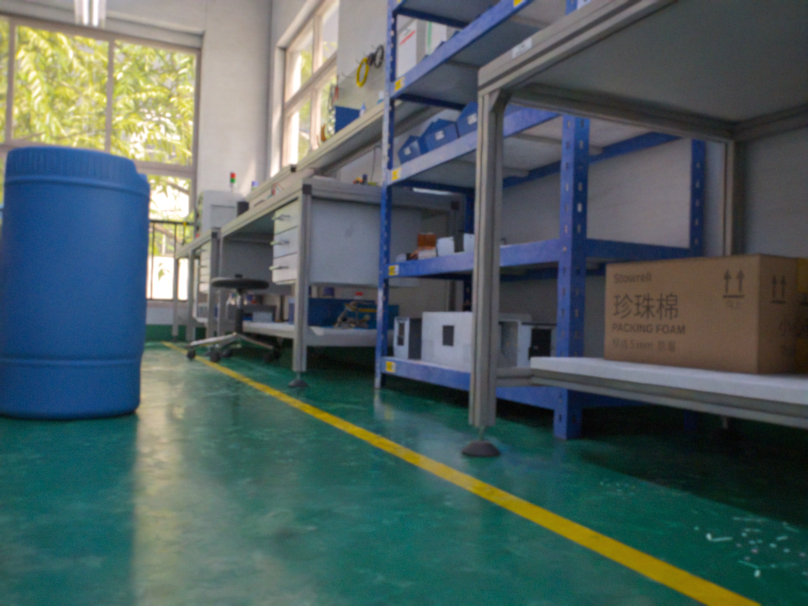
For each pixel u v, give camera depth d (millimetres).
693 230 1773
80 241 1652
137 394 1807
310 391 2463
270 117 6404
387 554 792
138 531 847
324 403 2138
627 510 1012
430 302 3255
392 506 994
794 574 768
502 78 1347
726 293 1175
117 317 1714
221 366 3478
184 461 1249
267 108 6490
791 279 1169
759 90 1444
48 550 771
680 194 1889
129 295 1745
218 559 759
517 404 2268
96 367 1682
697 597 693
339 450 1397
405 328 2534
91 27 6029
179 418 1749
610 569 766
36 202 1637
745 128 1670
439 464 1290
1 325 1672
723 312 1179
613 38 1109
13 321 1644
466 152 2087
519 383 1425
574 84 1442
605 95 1506
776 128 1583
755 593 710
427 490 1093
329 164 4401
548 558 796
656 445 1571
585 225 1627
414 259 2539
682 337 1252
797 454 1513
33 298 1630
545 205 2453
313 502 1003
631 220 2058
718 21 1125
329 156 4180
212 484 1089
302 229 2622
